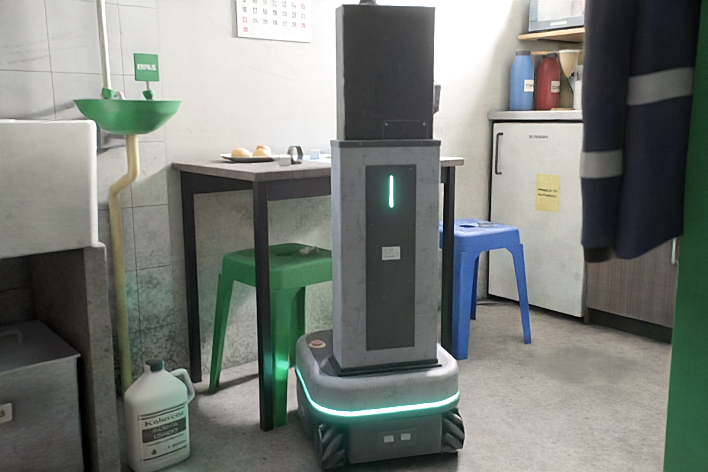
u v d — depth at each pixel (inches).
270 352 73.58
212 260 89.51
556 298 114.92
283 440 72.74
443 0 110.35
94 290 60.03
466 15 114.28
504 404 81.46
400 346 66.59
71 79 74.99
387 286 65.15
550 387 86.48
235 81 88.16
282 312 75.43
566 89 132.64
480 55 117.89
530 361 95.47
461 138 117.67
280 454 69.78
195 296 86.44
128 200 80.86
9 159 53.71
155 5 79.85
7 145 53.45
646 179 43.57
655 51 42.59
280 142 93.85
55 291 67.51
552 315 117.04
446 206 89.35
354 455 64.99
